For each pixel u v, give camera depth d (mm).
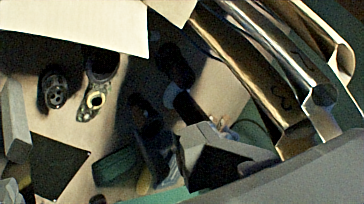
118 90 393
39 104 297
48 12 159
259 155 83
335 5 586
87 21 192
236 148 88
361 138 70
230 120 734
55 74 270
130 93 416
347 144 69
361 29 546
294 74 209
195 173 97
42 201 399
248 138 747
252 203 55
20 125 212
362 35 545
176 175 671
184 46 436
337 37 188
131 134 476
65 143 369
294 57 217
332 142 72
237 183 62
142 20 248
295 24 234
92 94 344
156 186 635
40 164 349
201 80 529
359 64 554
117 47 217
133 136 468
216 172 95
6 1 126
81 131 384
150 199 647
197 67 495
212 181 98
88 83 343
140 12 247
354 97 565
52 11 163
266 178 62
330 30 192
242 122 759
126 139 477
